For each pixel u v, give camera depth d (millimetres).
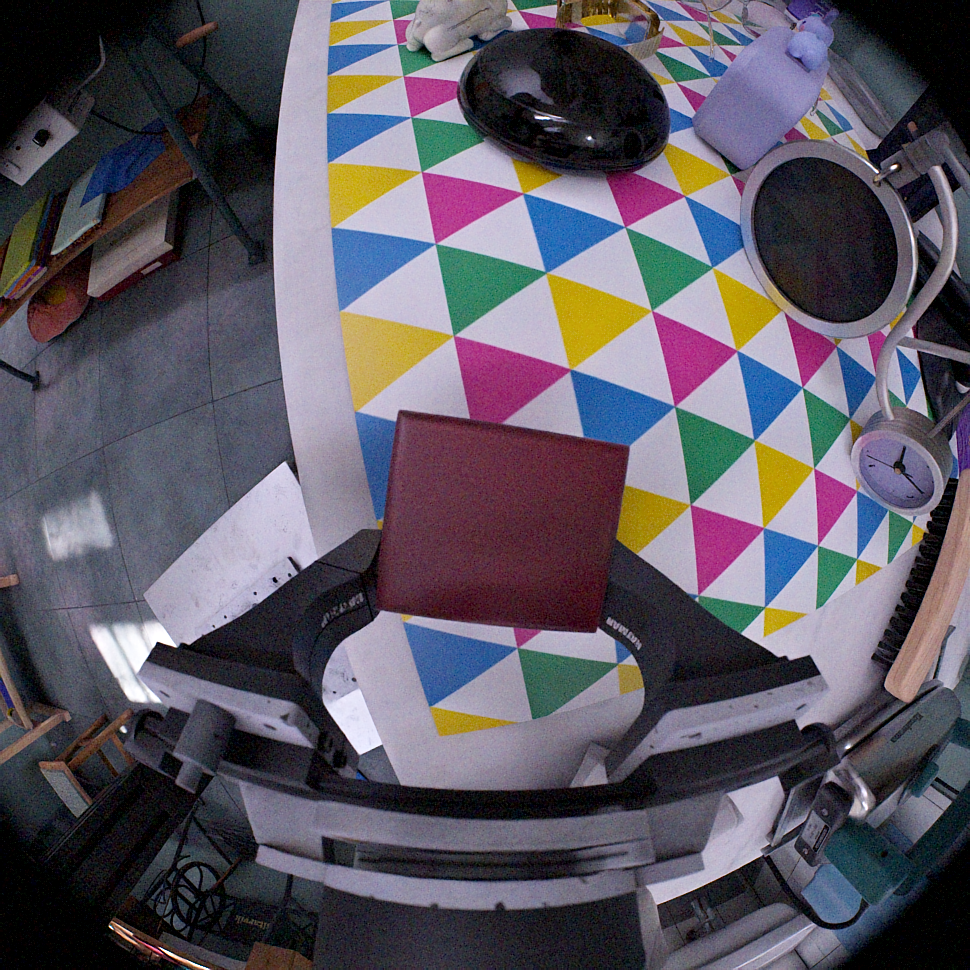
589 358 153
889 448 139
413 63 135
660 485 159
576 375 153
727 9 141
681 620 88
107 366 863
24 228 391
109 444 884
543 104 108
